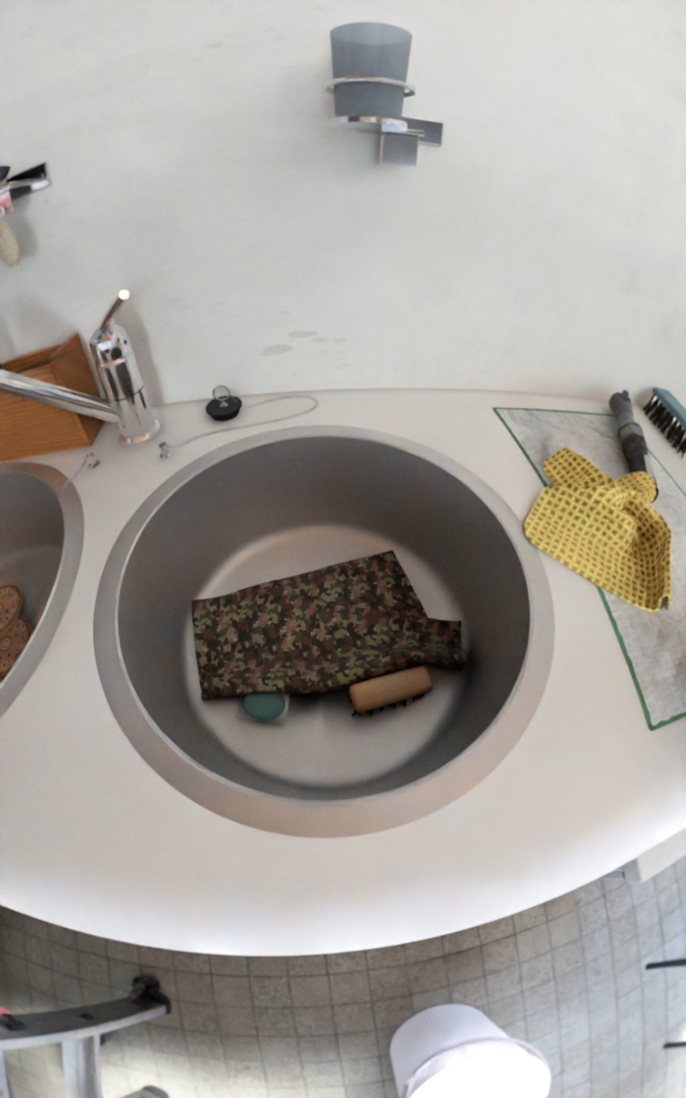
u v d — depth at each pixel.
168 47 0.162
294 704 0.404
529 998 0.482
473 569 0.428
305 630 0.456
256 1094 0.294
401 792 0.218
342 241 0.367
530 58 0.177
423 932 0.157
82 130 0.210
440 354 0.494
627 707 0.244
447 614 0.475
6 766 0.203
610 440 0.477
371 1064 0.387
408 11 0.150
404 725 0.389
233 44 0.174
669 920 0.529
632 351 0.484
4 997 0.326
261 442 0.442
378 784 0.308
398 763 0.359
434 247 0.377
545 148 0.267
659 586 0.293
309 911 0.168
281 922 0.163
